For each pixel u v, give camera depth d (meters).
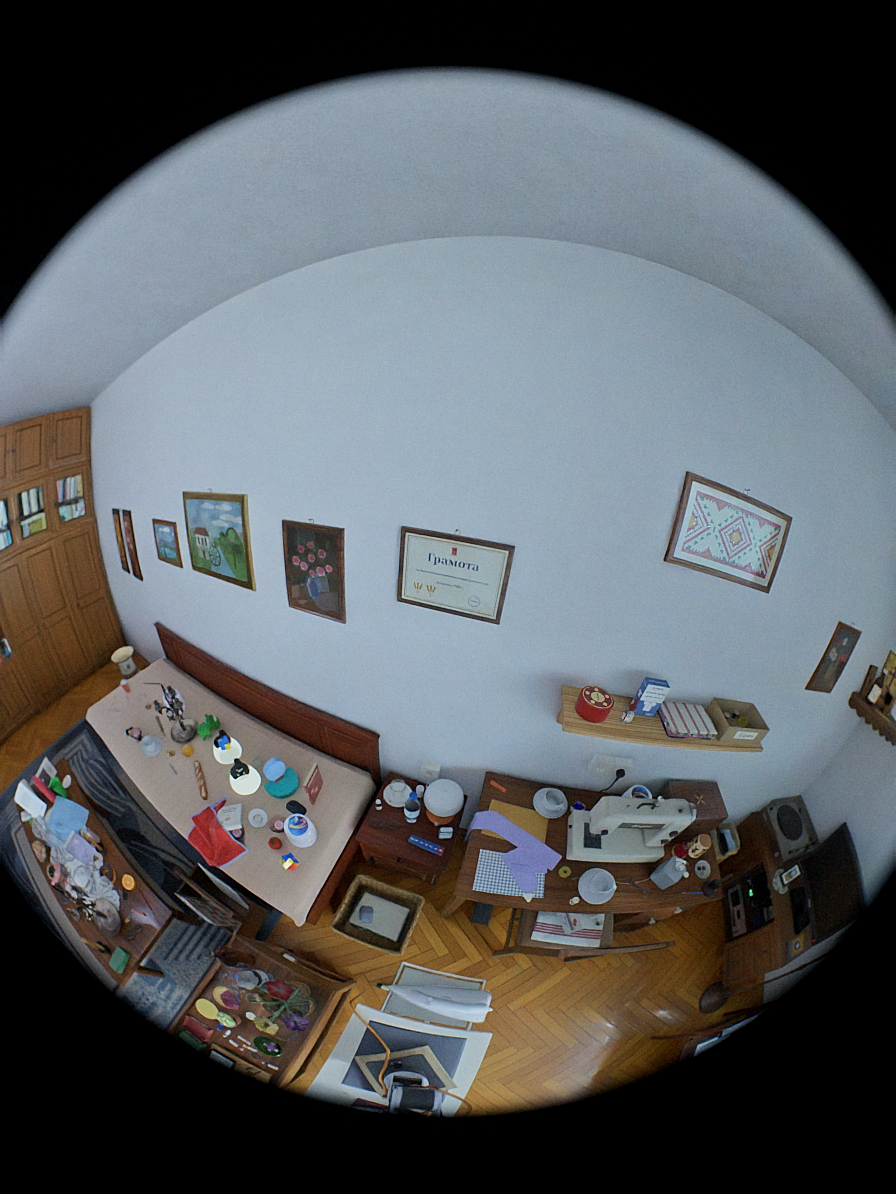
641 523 0.707
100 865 0.345
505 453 0.740
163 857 0.799
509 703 1.028
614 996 0.435
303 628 1.160
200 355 0.818
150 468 1.134
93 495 1.536
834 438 0.370
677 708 0.793
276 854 0.830
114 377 0.959
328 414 0.812
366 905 0.915
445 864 0.946
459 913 1.021
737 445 0.540
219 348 0.791
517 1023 0.397
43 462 0.840
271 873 0.746
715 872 0.590
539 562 0.823
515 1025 0.387
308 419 0.832
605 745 0.996
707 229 0.174
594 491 0.714
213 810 0.891
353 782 1.244
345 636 1.110
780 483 0.522
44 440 0.772
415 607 0.980
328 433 0.835
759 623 0.678
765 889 0.527
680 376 0.528
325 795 1.150
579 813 0.911
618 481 0.687
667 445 0.613
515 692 1.003
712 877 0.574
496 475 0.767
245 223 0.292
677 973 0.422
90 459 1.340
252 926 0.644
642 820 0.700
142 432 1.067
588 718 0.787
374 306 0.647
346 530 0.943
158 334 0.734
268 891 0.673
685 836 0.794
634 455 0.650
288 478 0.929
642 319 0.495
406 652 1.058
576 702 0.841
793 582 0.593
